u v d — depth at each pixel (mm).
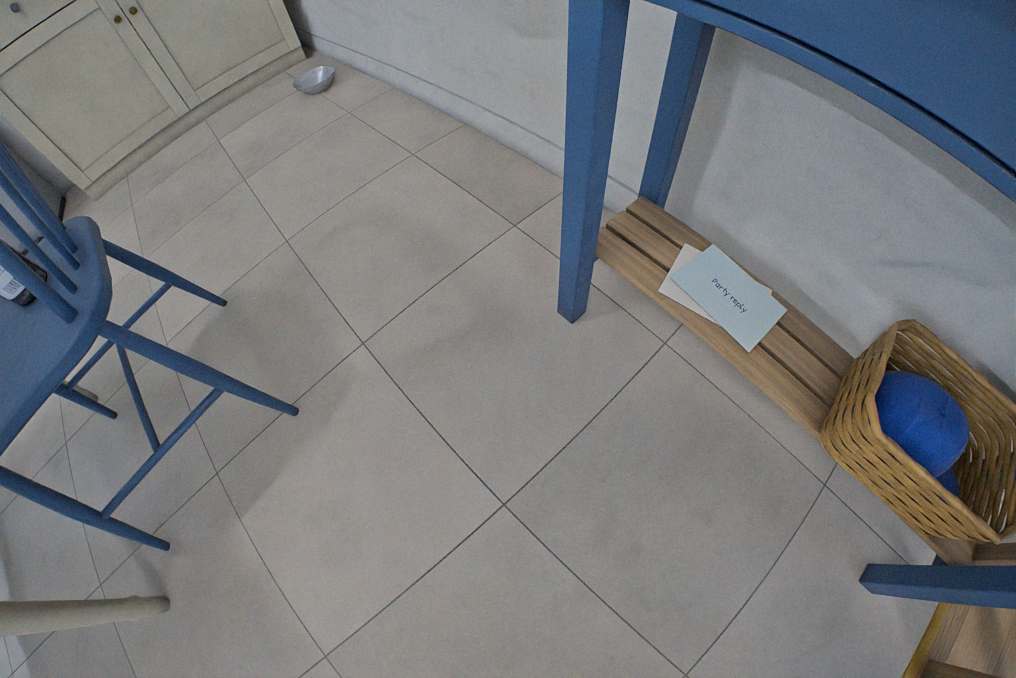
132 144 1228
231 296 926
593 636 574
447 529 668
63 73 872
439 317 861
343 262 947
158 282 976
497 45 840
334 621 591
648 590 603
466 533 664
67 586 582
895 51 167
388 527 671
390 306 880
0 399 320
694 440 718
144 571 614
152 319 914
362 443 744
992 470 390
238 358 841
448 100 1147
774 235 665
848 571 574
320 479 712
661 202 739
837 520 620
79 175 1122
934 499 359
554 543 651
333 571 633
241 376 819
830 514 627
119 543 638
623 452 717
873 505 623
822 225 568
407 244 959
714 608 577
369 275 923
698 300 618
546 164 1036
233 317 895
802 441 697
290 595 610
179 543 646
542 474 707
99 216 1186
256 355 842
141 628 559
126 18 920
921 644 487
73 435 758
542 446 730
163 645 547
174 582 608
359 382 802
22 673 472
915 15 145
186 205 1132
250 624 581
